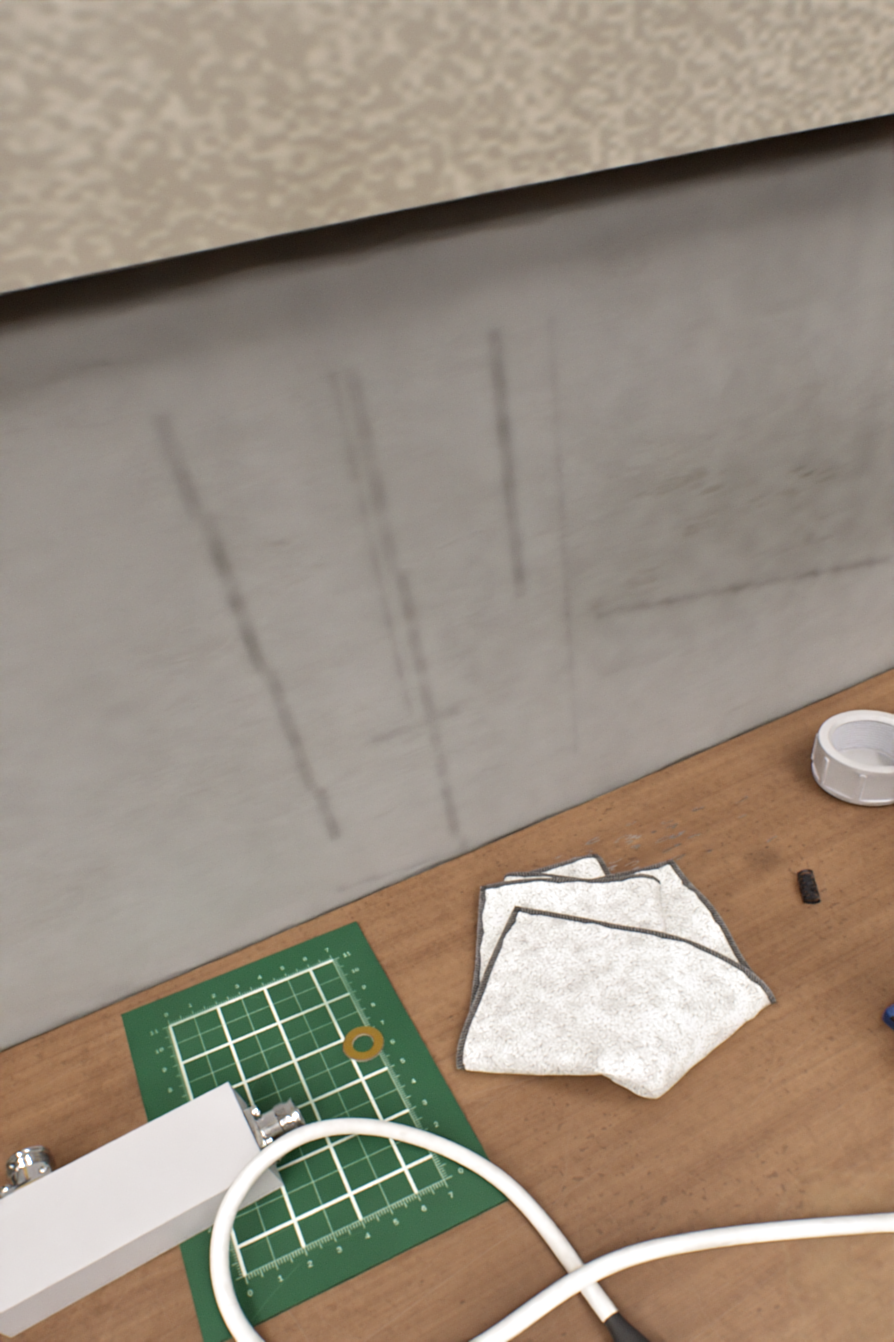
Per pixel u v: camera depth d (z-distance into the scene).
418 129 0.284
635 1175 0.390
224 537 0.365
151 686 0.391
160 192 0.263
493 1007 0.445
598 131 0.309
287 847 0.488
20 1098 0.451
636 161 0.322
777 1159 0.389
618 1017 0.414
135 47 0.241
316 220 0.287
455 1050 0.448
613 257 0.367
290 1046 0.456
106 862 0.438
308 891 0.517
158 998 0.491
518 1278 0.363
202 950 0.507
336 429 0.359
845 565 0.560
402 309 0.342
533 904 0.489
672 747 0.593
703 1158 0.393
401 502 0.392
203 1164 0.386
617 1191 0.386
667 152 0.325
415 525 0.403
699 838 0.540
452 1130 0.413
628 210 0.358
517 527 0.429
